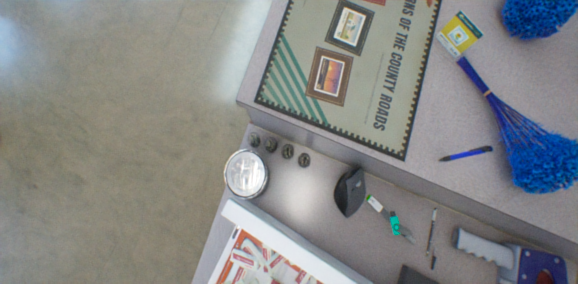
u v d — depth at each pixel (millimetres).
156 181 1643
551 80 559
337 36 583
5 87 1770
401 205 697
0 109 1745
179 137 1686
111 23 1833
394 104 554
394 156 537
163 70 1765
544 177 441
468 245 642
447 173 532
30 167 1676
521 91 557
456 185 527
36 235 1605
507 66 567
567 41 573
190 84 1744
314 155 724
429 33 580
